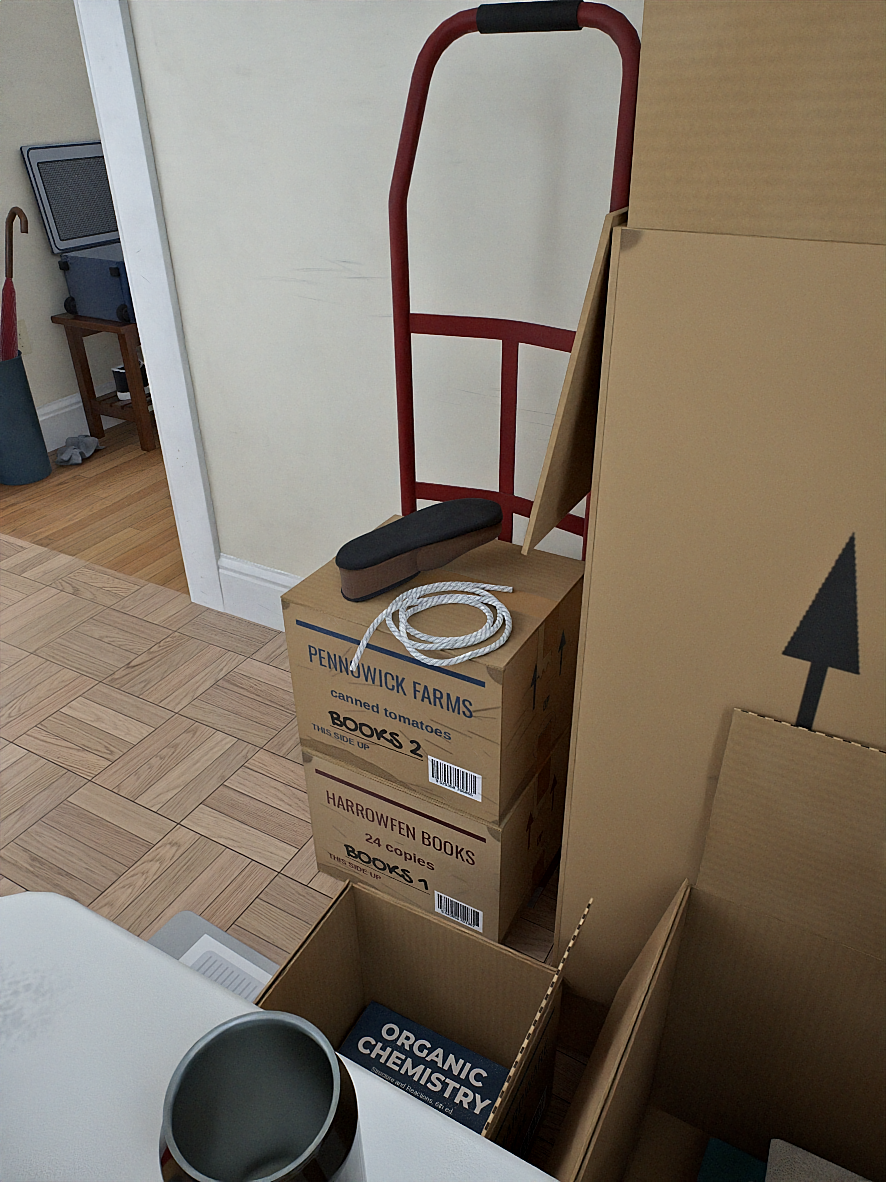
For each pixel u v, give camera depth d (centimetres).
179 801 157.9
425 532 115.1
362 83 135.5
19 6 262.3
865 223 56.2
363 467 172.0
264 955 129.9
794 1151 88.4
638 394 69.3
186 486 198.5
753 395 64.8
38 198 278.5
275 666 193.7
